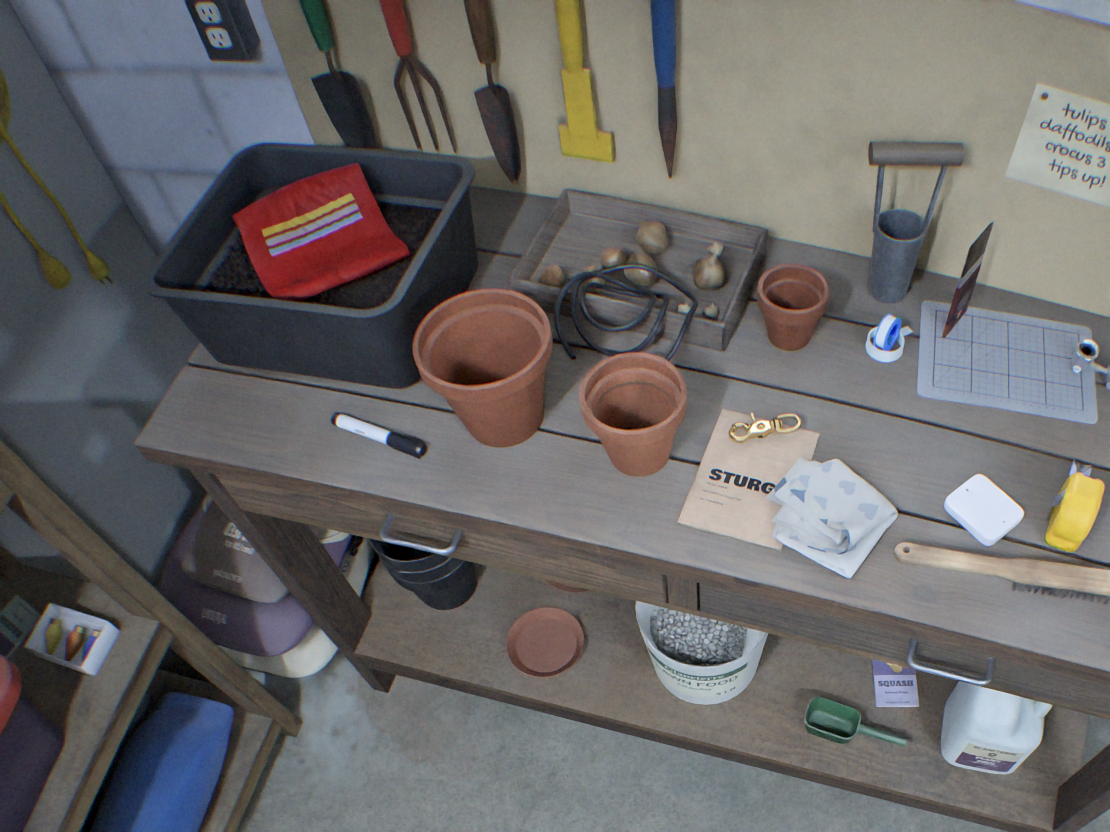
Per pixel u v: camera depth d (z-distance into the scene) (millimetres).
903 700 1682
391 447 1060
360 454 1055
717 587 1044
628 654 1699
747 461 1064
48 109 1169
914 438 1092
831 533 1012
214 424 1068
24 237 1221
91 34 1071
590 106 1053
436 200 1099
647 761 1835
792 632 1168
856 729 1609
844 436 1089
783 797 1819
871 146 971
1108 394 1135
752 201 1161
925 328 1157
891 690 1689
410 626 1703
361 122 1147
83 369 1438
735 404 1100
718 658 1551
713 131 1073
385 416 1077
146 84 1153
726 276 1171
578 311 1130
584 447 1068
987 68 910
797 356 1133
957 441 1094
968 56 903
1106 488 1079
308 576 1456
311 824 1759
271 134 1220
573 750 1837
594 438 1074
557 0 913
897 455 1082
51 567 1496
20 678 1099
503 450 1063
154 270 971
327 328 988
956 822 1814
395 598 1724
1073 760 1657
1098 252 1093
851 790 1695
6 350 1262
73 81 1155
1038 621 1007
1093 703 1133
